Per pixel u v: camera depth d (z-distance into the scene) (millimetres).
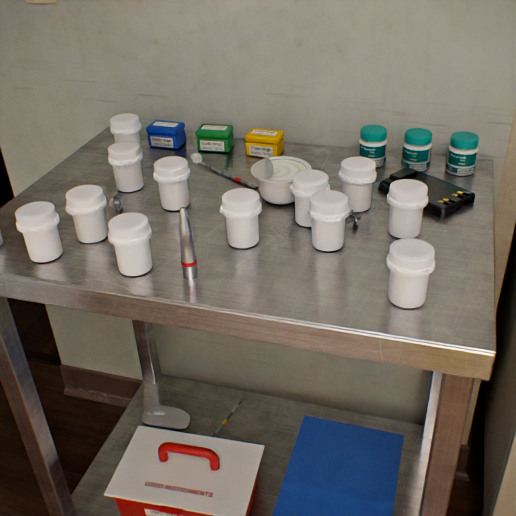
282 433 1443
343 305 764
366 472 1344
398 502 1282
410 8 1028
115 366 1749
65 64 1274
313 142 1207
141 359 1557
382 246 872
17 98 1354
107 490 1230
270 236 905
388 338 719
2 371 1031
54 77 1298
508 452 1148
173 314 798
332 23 1077
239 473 1252
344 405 1570
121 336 1674
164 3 1144
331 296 780
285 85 1162
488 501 1304
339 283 802
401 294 744
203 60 1182
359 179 918
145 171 1105
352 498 1290
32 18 1239
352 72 1113
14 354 1018
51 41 1255
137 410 1518
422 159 1050
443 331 717
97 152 1183
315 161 1115
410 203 849
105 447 1427
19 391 1048
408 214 862
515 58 1023
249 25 1121
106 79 1265
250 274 826
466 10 1006
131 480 1247
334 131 1183
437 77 1075
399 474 1338
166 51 1194
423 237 888
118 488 1233
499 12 993
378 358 739
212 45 1161
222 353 1596
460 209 952
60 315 1700
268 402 1525
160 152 1172
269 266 841
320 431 1443
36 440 1116
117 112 1299
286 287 799
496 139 1103
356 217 912
